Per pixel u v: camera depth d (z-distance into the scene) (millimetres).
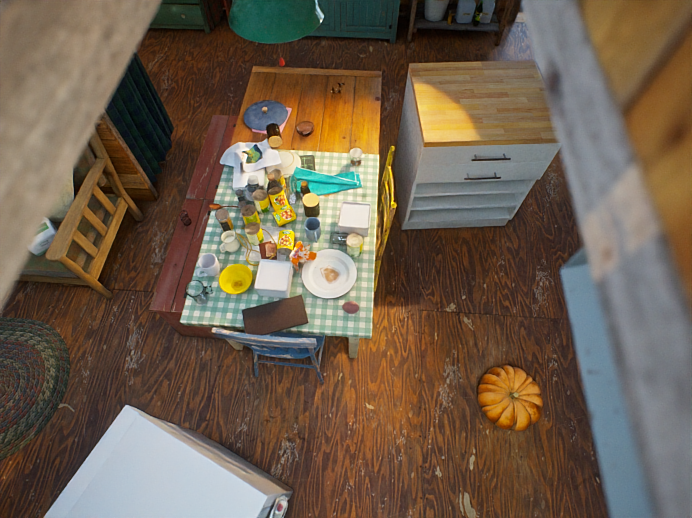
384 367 2446
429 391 2375
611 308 359
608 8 352
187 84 3725
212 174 2610
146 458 1423
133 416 1493
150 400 2355
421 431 2269
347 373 2429
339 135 2363
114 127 2491
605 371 562
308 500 2106
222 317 1812
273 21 1355
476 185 2567
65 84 441
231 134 2785
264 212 2088
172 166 3236
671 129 271
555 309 2624
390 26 3865
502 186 2562
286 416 2311
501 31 3861
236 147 2272
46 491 2126
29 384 2397
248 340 1667
